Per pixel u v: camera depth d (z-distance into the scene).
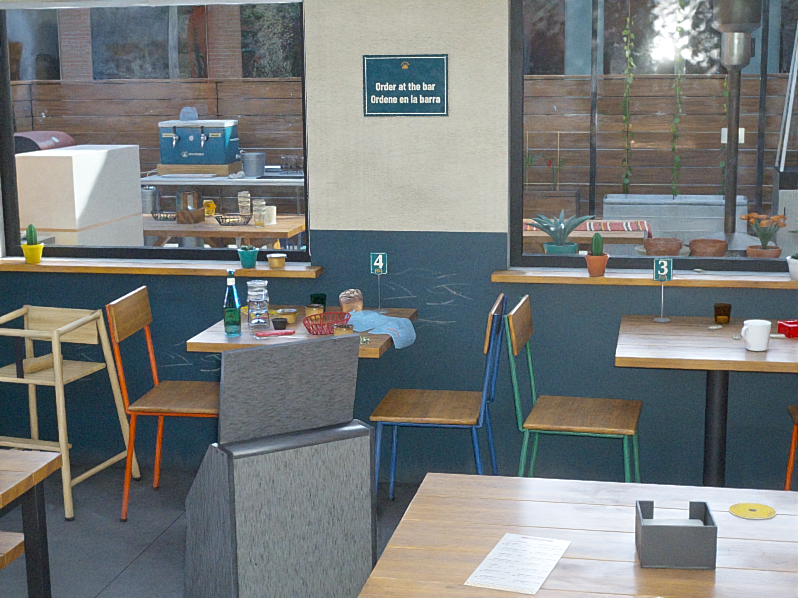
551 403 4.755
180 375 5.406
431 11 4.911
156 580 4.334
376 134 5.044
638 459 4.806
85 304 5.432
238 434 2.751
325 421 2.857
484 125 4.953
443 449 5.234
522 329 4.609
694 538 2.474
